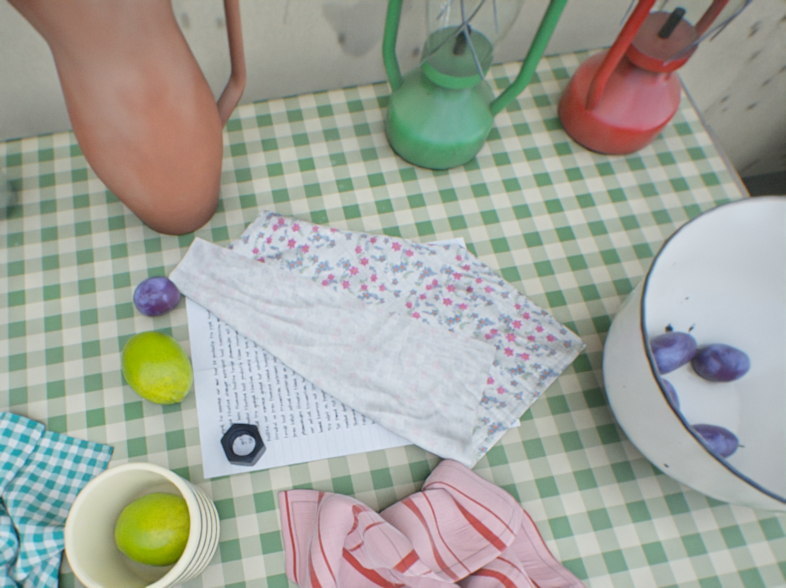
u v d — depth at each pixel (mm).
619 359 293
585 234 404
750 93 612
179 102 295
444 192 418
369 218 411
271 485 345
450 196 417
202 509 276
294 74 469
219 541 334
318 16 422
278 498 342
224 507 341
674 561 327
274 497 342
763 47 547
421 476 346
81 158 432
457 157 410
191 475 347
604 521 336
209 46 429
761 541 331
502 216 410
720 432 318
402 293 388
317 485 345
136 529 272
